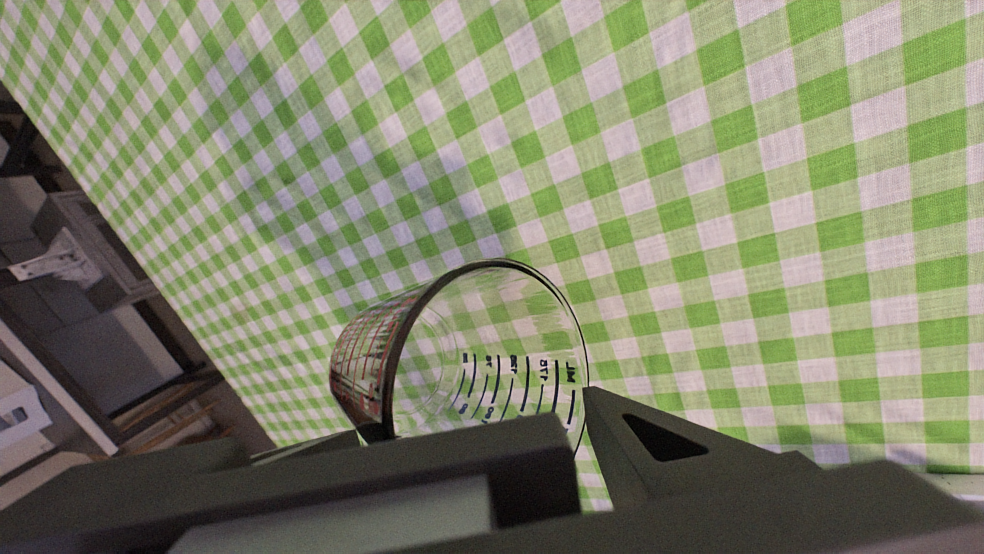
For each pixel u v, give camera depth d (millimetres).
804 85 149
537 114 192
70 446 1638
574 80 178
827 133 152
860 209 159
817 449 215
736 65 154
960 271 156
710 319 205
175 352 2414
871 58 138
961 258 154
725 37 151
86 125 348
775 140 160
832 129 151
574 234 213
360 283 300
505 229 228
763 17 144
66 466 2134
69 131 363
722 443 69
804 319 187
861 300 174
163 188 345
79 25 292
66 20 295
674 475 63
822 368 194
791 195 166
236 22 236
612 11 161
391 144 232
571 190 202
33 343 1327
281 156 272
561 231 215
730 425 229
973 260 153
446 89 204
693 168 176
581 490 310
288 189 284
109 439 1432
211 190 320
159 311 2330
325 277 314
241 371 452
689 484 61
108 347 2093
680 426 76
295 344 378
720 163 171
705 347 213
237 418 2617
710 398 226
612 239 206
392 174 242
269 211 304
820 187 161
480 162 215
